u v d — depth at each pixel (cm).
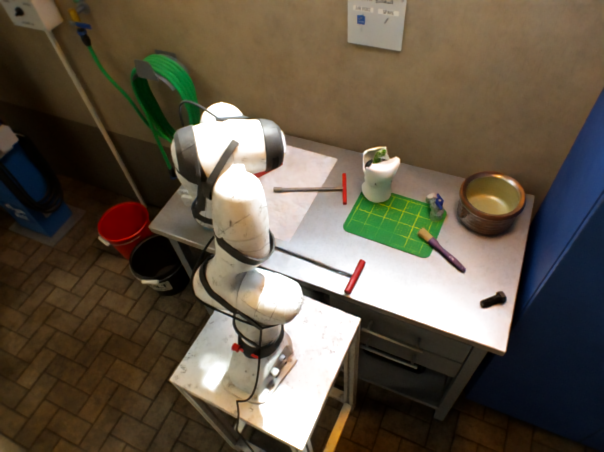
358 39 136.9
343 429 195.7
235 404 118.9
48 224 269.0
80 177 299.1
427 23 124.9
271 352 115.1
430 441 190.3
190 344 226.0
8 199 251.8
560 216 120.4
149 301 242.3
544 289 117.9
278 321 96.3
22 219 269.7
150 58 173.3
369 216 152.1
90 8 175.3
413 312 129.8
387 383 190.6
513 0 111.6
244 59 162.3
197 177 82.4
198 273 99.8
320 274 139.9
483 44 122.9
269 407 117.8
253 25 149.5
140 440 199.2
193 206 119.9
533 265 135.7
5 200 255.4
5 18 202.5
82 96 216.9
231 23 152.7
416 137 156.7
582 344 129.2
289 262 143.5
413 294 133.3
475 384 178.9
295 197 160.2
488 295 131.3
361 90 151.3
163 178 253.4
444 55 129.9
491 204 150.6
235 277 95.8
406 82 141.8
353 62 144.3
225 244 86.2
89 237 272.8
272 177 167.1
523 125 136.2
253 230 84.8
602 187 91.6
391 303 132.0
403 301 132.1
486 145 147.2
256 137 84.3
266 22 146.5
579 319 121.3
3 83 247.3
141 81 185.5
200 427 200.7
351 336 128.1
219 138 82.5
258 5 143.0
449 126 147.6
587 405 154.5
